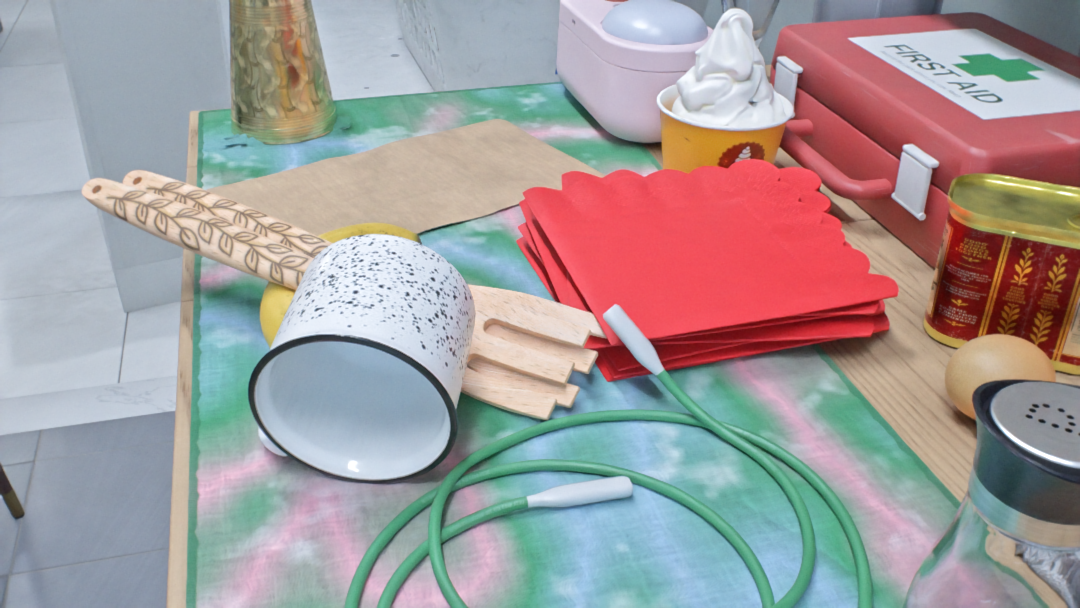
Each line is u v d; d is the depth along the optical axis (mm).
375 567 441
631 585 434
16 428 2101
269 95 809
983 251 556
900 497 482
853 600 429
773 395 549
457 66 1169
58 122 3498
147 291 2482
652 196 654
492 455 505
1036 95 695
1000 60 757
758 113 726
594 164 800
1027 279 553
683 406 540
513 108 899
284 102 813
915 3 873
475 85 1168
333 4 1674
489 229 706
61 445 2064
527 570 441
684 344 567
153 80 2264
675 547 453
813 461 503
